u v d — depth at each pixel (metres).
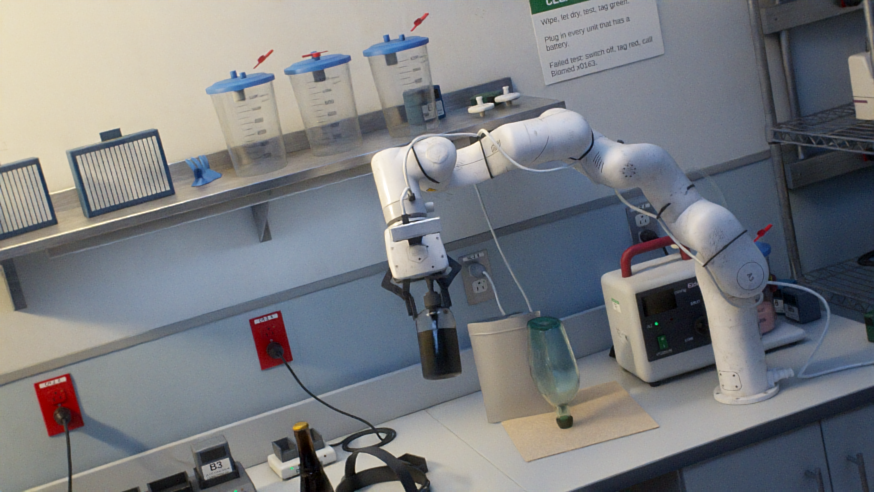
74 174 2.649
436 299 2.462
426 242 2.498
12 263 2.806
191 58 2.866
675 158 3.273
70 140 2.810
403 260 2.485
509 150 2.565
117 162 2.670
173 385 2.950
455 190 3.100
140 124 2.851
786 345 3.015
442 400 3.110
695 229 2.602
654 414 2.790
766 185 3.364
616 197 3.232
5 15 2.738
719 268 2.621
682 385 2.912
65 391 2.875
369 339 3.081
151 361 2.927
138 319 2.906
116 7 2.803
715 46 3.265
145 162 2.694
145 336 2.913
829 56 3.371
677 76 3.244
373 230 3.049
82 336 2.874
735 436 2.629
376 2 2.978
